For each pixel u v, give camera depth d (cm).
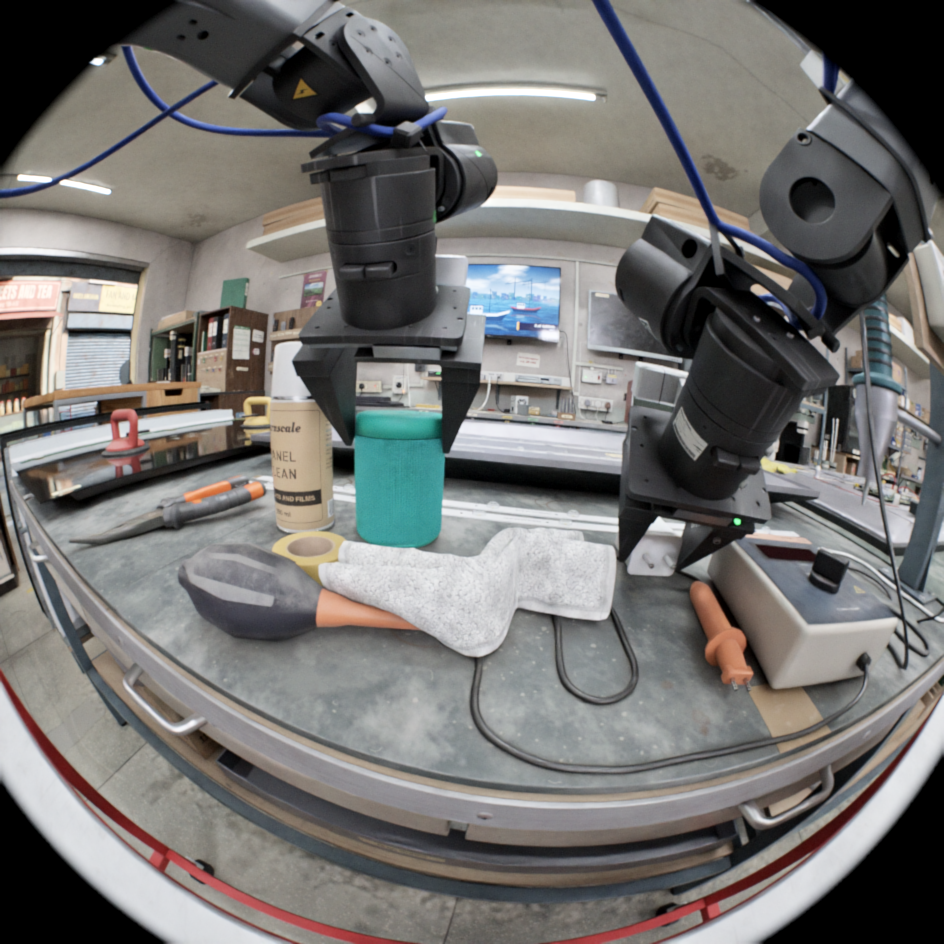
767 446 12.7
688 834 26.3
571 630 18.6
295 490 27.7
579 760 9.9
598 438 91.2
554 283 216.4
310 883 28.4
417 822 14.8
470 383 21.6
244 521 30.4
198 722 15.9
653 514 18.9
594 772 9.0
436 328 18.8
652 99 5.6
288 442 26.7
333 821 33.7
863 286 5.5
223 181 174.7
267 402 85.3
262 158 161.1
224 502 29.7
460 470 50.1
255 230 260.6
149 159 98.8
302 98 8.3
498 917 25.4
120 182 102.3
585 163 182.4
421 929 21.6
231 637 14.8
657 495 17.6
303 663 14.3
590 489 49.0
